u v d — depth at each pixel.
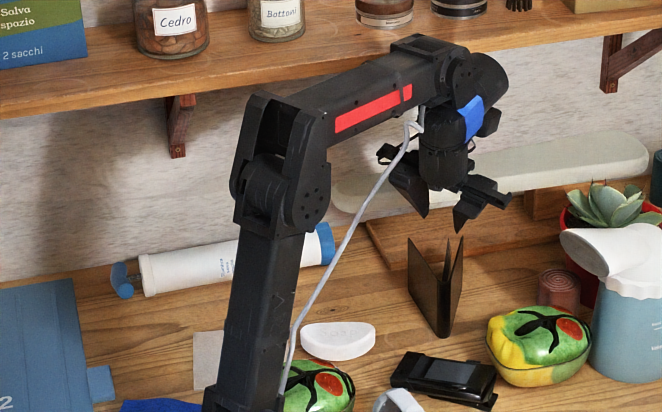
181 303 1.677
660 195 1.847
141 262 1.668
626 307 1.458
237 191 1.226
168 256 1.680
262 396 1.267
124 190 1.722
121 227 1.749
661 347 1.482
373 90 1.246
